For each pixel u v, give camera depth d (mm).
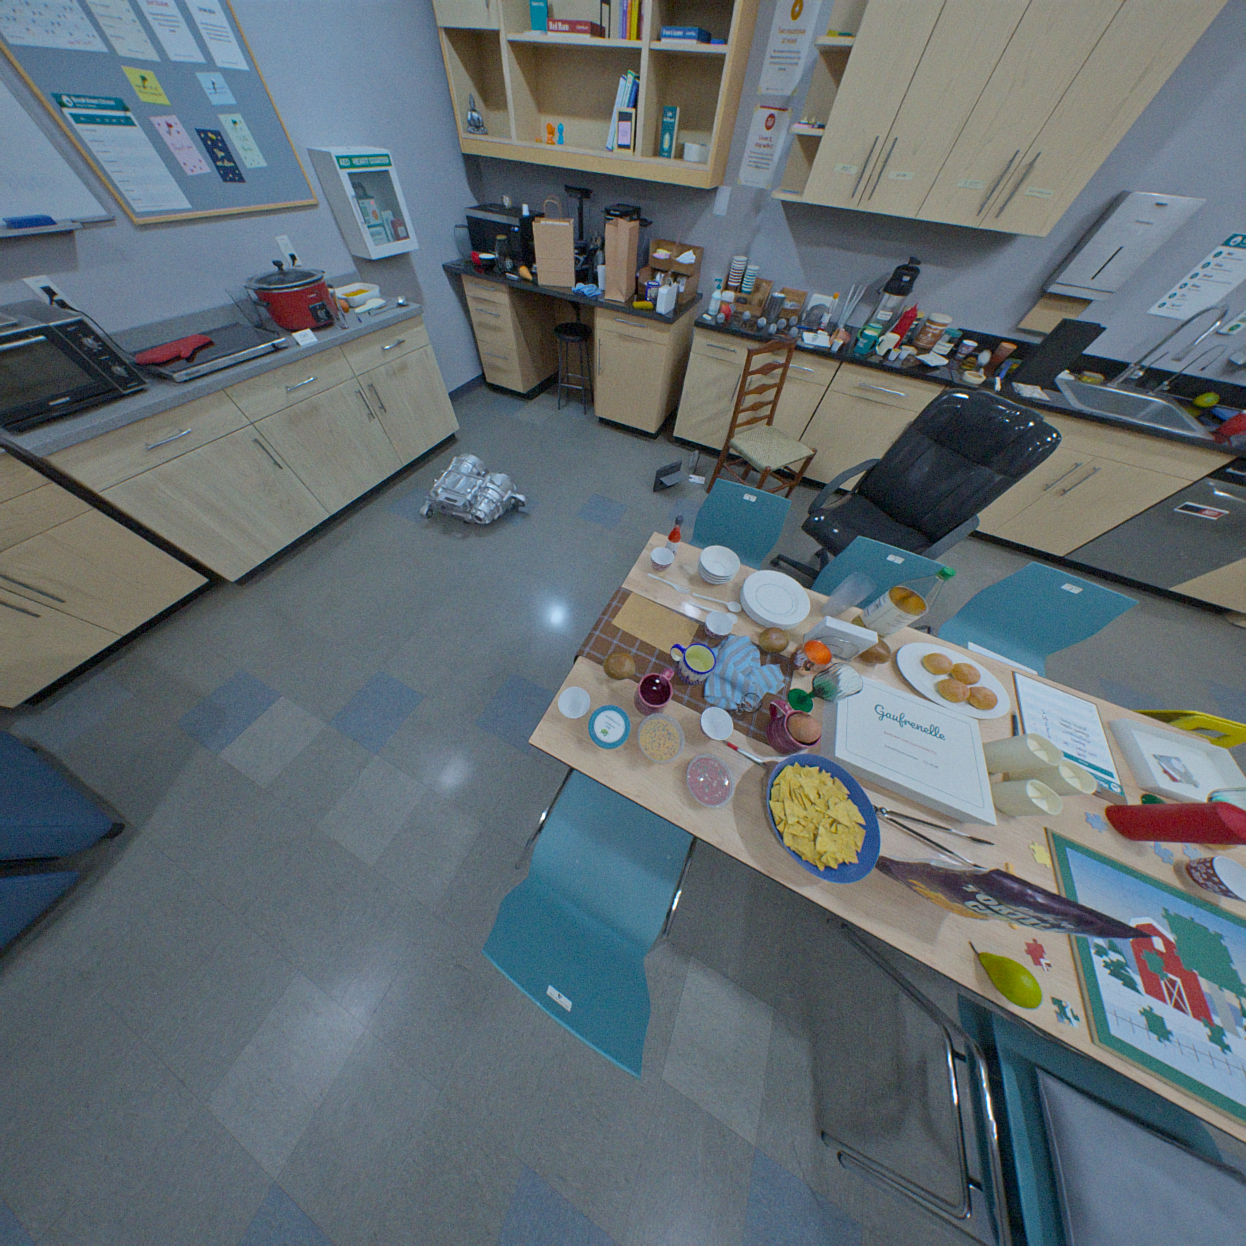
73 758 1418
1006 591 1357
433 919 1206
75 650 1508
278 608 1870
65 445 1218
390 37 1893
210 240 1621
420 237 2413
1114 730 969
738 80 1776
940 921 715
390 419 2247
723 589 1185
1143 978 676
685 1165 953
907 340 2205
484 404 3227
